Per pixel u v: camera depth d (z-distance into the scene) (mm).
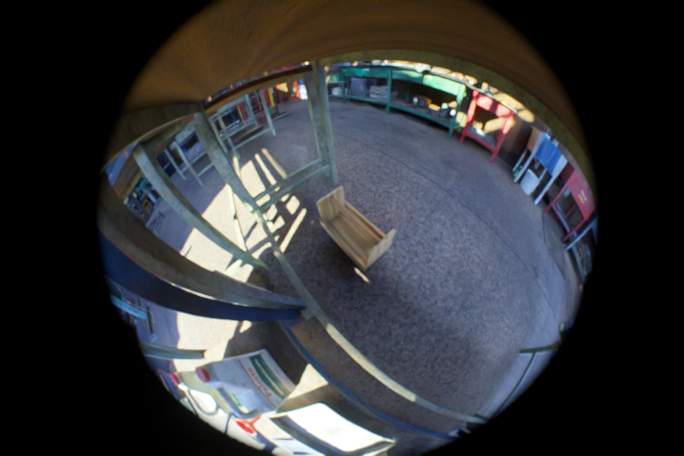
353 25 83
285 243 802
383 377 268
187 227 912
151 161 103
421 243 753
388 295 609
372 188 1021
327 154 858
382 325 524
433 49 132
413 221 842
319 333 514
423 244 748
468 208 868
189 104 161
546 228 575
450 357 347
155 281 60
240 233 644
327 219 830
